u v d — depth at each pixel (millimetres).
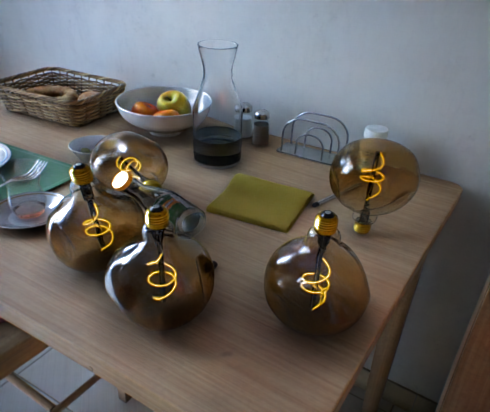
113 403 1337
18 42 1529
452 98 923
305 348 585
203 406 514
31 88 1244
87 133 1113
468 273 1071
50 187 883
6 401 1339
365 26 948
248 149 1073
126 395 1322
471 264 1057
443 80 917
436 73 918
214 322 615
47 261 710
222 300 650
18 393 1359
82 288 662
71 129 1129
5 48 1577
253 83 1140
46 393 1361
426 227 824
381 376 1226
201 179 943
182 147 1069
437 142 975
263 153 1058
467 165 965
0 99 1275
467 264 1062
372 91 997
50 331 597
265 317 626
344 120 1058
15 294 650
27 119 1168
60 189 890
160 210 540
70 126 1143
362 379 1385
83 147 1018
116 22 1281
